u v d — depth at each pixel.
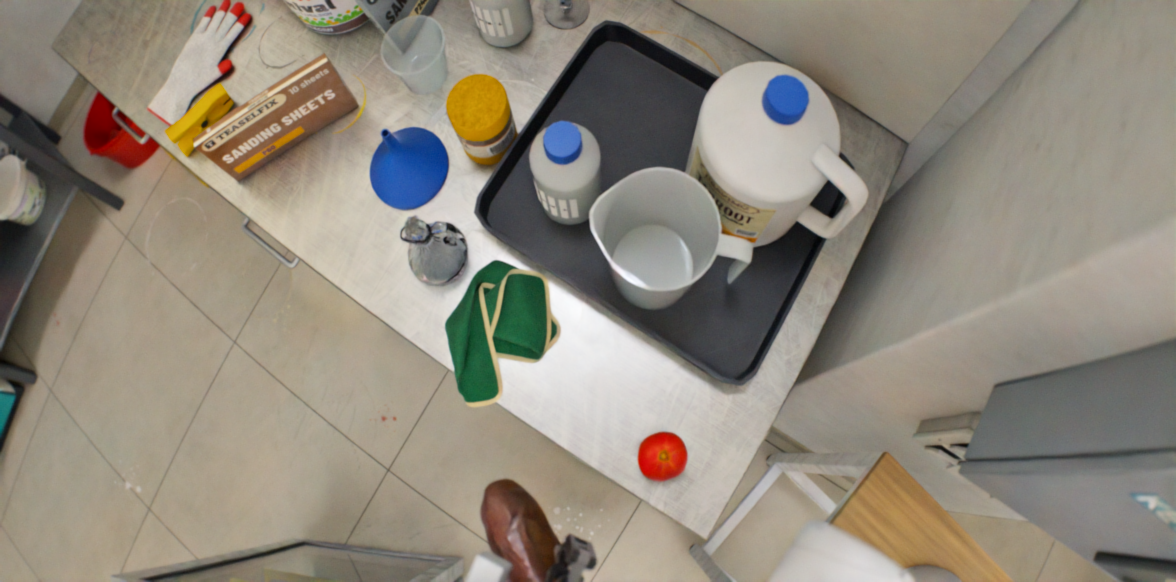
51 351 1.873
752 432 0.928
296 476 1.784
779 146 0.758
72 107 2.067
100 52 1.101
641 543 1.733
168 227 1.950
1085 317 0.440
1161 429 0.342
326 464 1.790
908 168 1.114
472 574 0.523
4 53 1.633
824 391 1.117
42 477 1.780
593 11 1.069
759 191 0.782
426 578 1.398
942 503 1.319
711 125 0.794
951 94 0.846
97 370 1.857
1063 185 0.478
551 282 0.978
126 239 1.948
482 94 0.915
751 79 0.787
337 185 1.017
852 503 0.965
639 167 1.006
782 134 0.753
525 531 0.685
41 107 1.917
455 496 1.768
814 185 0.784
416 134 0.996
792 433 1.646
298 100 0.941
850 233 0.983
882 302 0.911
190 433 1.812
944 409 0.823
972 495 1.109
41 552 1.723
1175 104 0.327
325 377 1.841
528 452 1.789
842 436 1.337
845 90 1.000
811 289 0.967
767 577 1.703
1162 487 0.340
